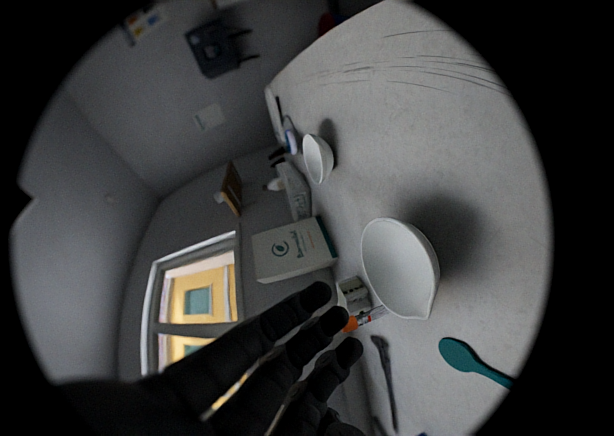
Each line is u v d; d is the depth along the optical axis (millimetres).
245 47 379
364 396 198
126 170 818
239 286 483
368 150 101
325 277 438
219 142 1080
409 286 83
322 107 134
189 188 1222
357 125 96
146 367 364
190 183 1305
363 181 132
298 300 62
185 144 970
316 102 139
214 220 771
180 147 974
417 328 78
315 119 172
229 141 1102
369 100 64
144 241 969
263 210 703
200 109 743
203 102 699
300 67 111
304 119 213
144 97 418
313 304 60
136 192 981
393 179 86
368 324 201
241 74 579
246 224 679
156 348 472
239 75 583
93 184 455
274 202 717
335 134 143
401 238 90
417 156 54
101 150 459
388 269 110
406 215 84
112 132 464
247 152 1260
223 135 1030
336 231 287
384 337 143
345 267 287
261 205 729
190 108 700
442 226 51
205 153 1132
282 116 366
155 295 651
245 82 648
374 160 99
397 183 83
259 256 366
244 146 1192
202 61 325
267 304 449
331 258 319
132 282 714
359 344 53
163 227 957
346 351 52
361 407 179
